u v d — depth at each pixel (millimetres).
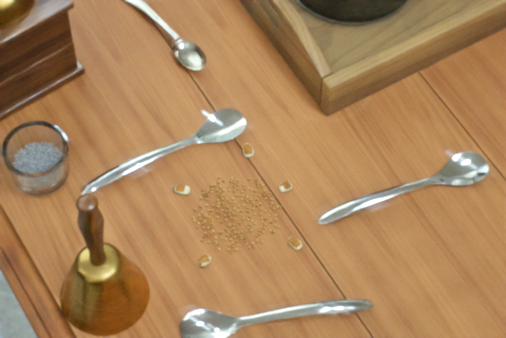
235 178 1007
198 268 966
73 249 973
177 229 983
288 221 988
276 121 1035
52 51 1015
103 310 921
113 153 1018
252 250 974
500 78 1059
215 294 955
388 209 994
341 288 958
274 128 1031
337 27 1073
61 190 1000
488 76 1060
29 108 1039
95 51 1069
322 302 942
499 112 1042
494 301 954
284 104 1043
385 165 1014
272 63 1064
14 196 996
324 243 978
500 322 945
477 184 1006
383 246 977
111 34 1078
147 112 1038
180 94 1048
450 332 941
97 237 869
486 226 987
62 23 998
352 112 1040
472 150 1023
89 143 1022
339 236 981
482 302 954
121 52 1069
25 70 1011
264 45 1074
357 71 1012
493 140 1028
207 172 1009
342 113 1039
